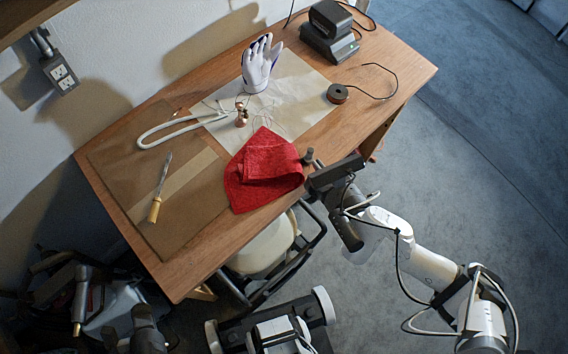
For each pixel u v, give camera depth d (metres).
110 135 0.874
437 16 2.627
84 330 0.947
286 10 1.121
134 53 0.778
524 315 1.523
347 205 0.651
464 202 1.819
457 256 1.669
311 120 0.947
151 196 0.806
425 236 1.710
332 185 0.717
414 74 1.073
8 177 0.699
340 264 1.616
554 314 1.522
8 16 0.325
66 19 0.557
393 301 1.546
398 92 1.027
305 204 1.171
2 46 0.313
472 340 0.403
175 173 0.839
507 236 1.739
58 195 0.914
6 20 0.321
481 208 1.810
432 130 2.032
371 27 1.165
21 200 0.789
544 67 2.535
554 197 1.891
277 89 0.989
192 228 0.780
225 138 0.900
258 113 0.944
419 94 2.160
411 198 1.805
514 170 1.956
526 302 1.558
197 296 1.037
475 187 1.871
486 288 0.513
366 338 1.458
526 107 2.243
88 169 0.828
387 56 1.100
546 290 1.592
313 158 0.871
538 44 2.704
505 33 2.678
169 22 0.788
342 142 0.924
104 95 0.801
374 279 1.591
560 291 1.589
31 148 0.711
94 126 0.850
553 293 1.583
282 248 1.133
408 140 1.979
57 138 0.765
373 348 1.437
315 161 0.810
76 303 0.640
